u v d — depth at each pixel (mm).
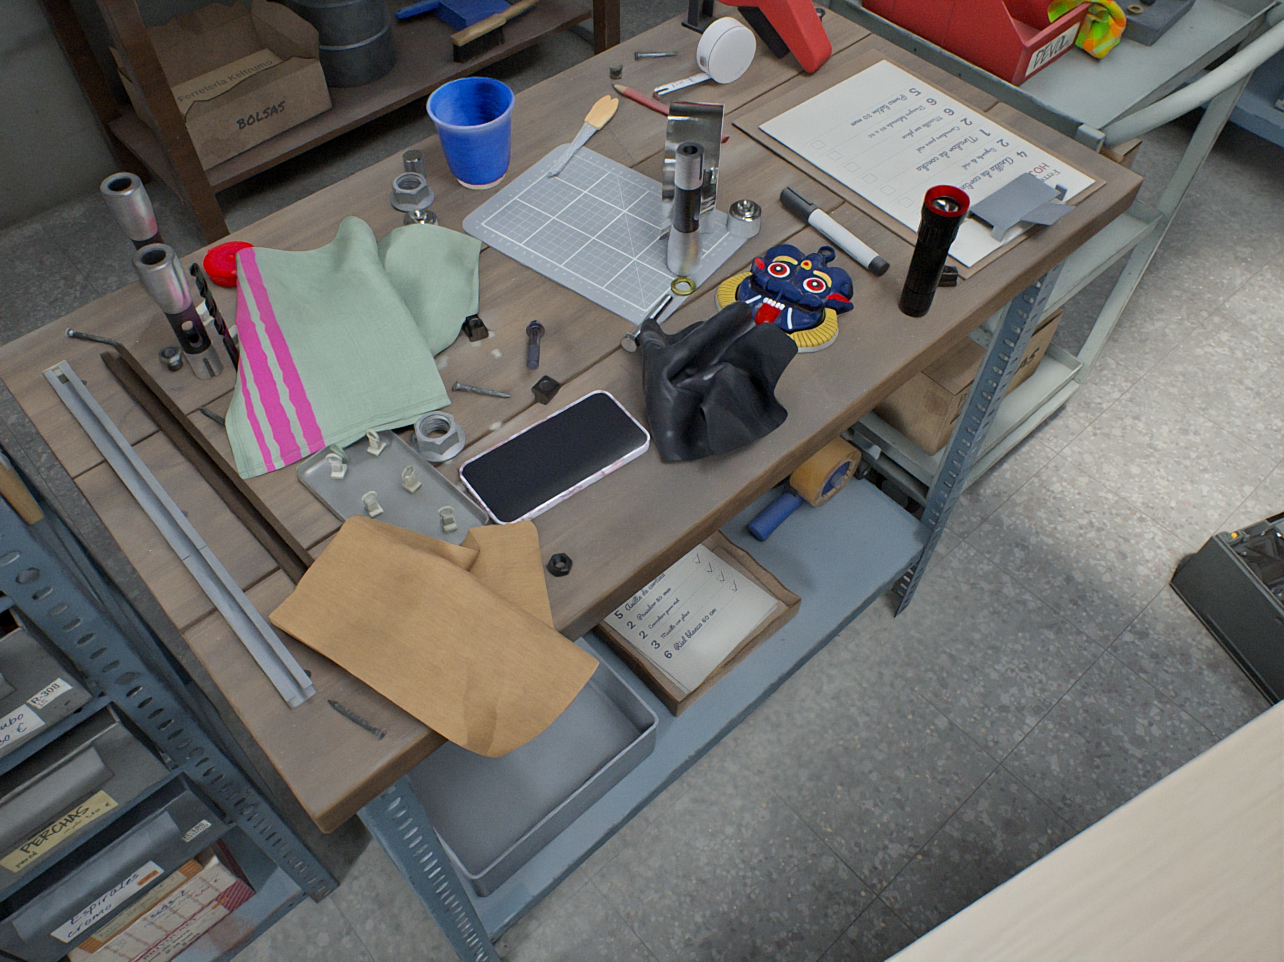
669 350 813
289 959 1429
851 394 862
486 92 998
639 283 939
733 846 1522
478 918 1150
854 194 1013
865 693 1668
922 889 1486
